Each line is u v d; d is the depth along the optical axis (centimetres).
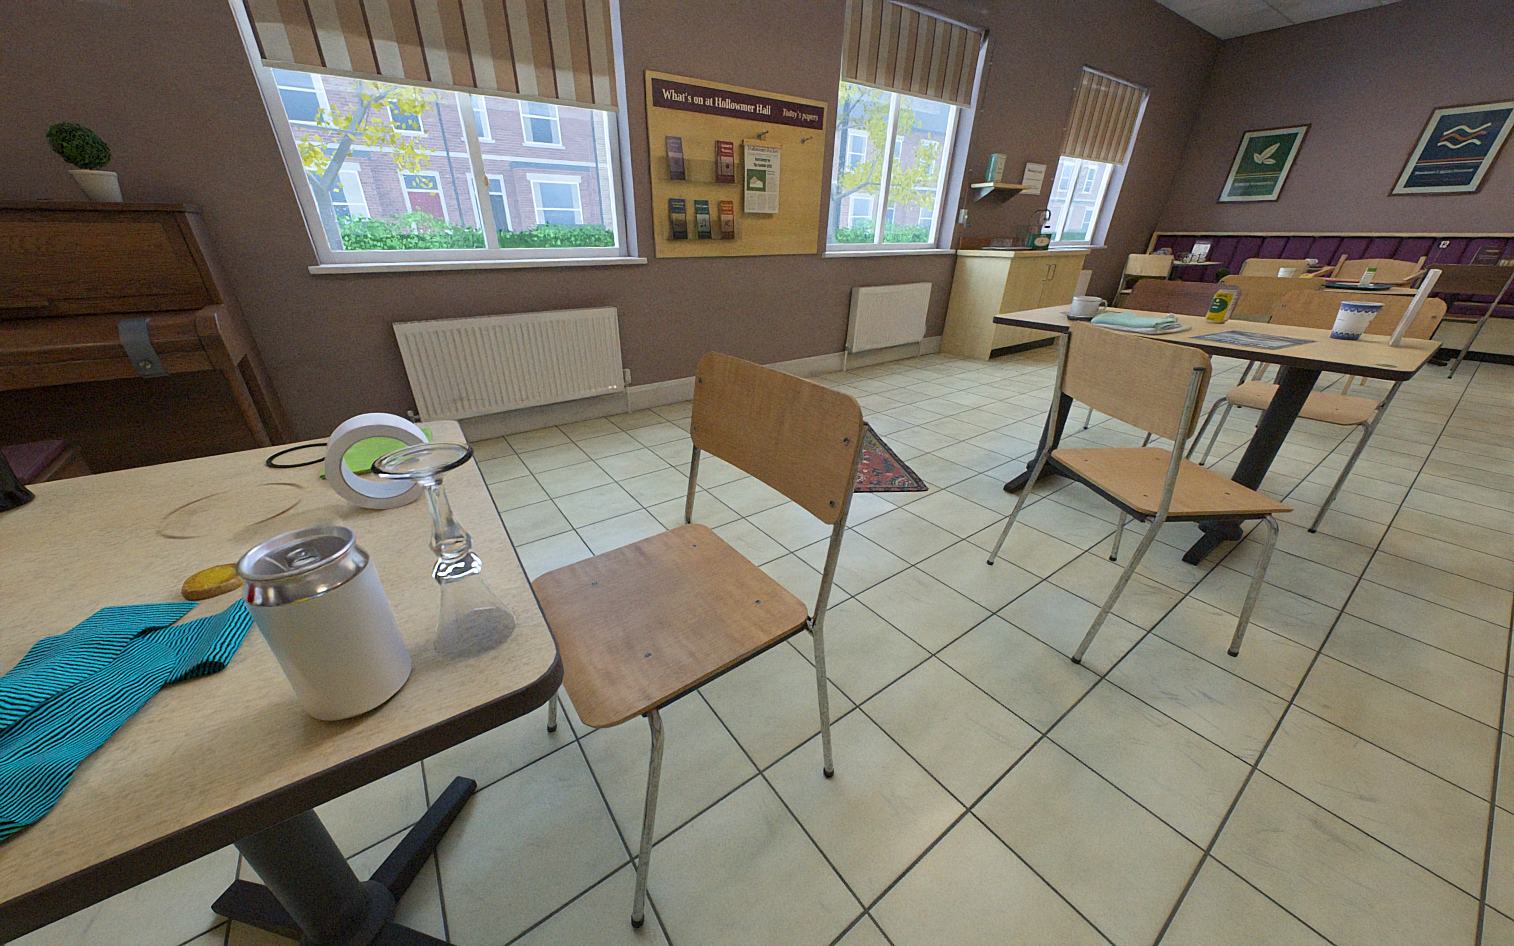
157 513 60.0
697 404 104.2
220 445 198.4
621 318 300.7
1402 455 264.2
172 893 88.2
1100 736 116.3
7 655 40.0
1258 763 110.5
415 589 47.5
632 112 262.4
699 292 323.0
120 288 167.6
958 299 459.1
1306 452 267.3
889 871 91.7
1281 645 142.2
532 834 97.1
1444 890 89.3
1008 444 276.0
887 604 157.3
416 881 90.0
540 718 120.1
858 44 323.2
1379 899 88.1
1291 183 554.8
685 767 109.3
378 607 34.1
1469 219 472.7
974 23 365.7
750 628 84.1
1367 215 519.1
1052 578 169.3
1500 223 460.6
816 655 88.0
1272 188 566.0
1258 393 208.3
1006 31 385.3
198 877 90.4
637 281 297.6
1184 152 617.3
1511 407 337.8
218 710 35.5
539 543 187.2
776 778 107.2
